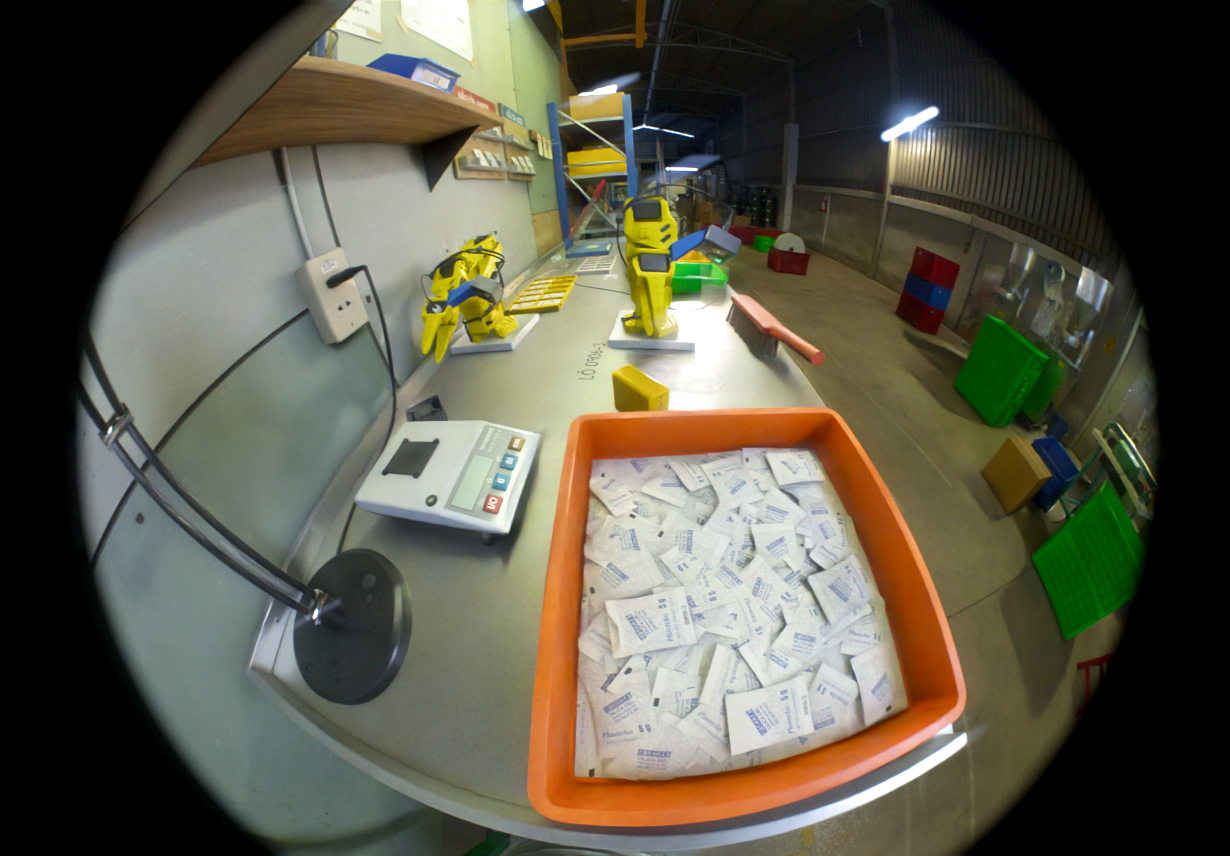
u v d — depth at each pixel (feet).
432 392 1.599
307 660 0.490
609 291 2.633
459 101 0.790
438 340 1.434
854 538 0.763
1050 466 2.324
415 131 0.919
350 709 0.460
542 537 0.919
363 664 0.533
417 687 0.559
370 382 1.264
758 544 0.787
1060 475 2.011
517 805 0.356
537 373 1.629
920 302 8.451
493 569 0.840
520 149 2.606
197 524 0.348
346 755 0.304
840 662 0.526
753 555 0.772
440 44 0.785
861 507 0.791
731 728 0.451
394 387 1.173
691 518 0.894
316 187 0.638
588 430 1.039
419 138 1.043
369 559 0.783
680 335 1.729
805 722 0.421
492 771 0.421
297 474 0.823
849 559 0.692
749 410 0.996
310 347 0.864
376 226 1.090
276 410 0.721
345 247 0.933
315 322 0.865
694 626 0.642
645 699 0.528
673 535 0.829
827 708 0.446
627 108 3.286
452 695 0.559
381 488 0.875
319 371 0.931
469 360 1.839
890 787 0.209
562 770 0.400
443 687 0.572
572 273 3.302
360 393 1.198
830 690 0.473
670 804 0.294
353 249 0.986
